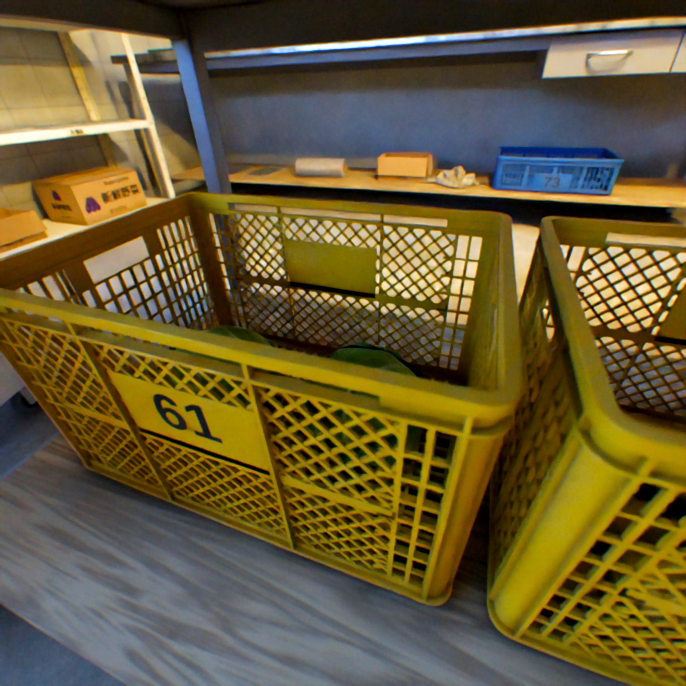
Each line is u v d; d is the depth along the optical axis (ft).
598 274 4.522
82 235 1.466
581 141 6.444
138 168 7.665
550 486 0.779
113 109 6.951
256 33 2.043
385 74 6.907
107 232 1.565
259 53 5.412
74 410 1.338
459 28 1.732
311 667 1.067
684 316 1.481
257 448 1.010
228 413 0.959
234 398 0.915
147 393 1.059
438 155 7.369
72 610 1.202
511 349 0.742
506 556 1.096
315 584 1.247
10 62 5.381
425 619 1.156
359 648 1.100
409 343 2.050
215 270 2.252
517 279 4.467
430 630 1.132
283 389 0.786
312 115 7.780
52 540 1.395
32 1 1.443
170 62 6.113
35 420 2.726
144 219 1.734
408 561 1.078
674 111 5.832
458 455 0.713
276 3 1.932
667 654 0.889
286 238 1.945
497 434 0.667
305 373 0.730
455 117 6.902
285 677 1.050
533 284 1.504
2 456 2.458
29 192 5.885
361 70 6.801
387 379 0.677
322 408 0.807
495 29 1.695
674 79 5.635
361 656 1.085
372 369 0.703
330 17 1.883
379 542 1.075
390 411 0.722
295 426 0.888
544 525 0.820
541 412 0.991
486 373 1.070
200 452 1.156
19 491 1.574
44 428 2.658
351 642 1.113
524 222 6.276
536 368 1.159
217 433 1.043
